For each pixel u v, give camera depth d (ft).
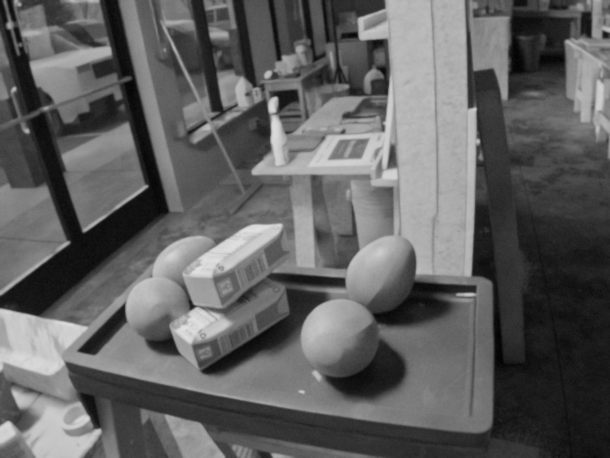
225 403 1.150
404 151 2.374
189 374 1.295
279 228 1.469
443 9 2.001
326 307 1.163
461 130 2.233
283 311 1.431
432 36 2.073
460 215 2.438
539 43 22.308
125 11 9.894
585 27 22.975
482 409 0.986
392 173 2.866
